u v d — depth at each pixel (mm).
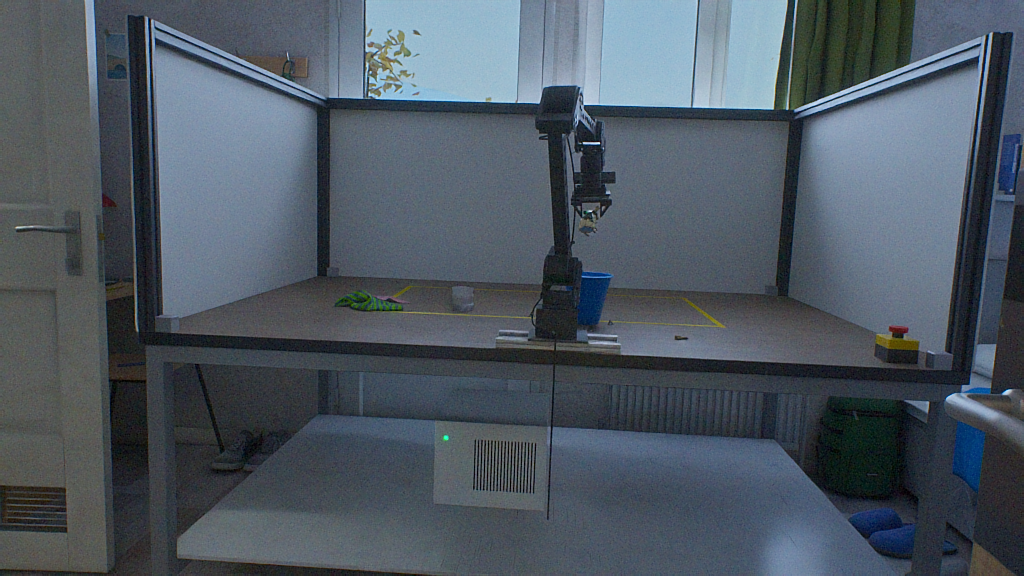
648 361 1621
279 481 2291
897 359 1638
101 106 3106
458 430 2129
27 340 2057
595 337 1732
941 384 1594
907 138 1911
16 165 1994
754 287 2867
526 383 3165
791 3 2827
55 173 1992
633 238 2875
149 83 1630
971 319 1561
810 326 2110
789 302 2637
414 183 2907
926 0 2880
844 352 1740
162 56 1749
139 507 2601
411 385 3206
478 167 2881
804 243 2662
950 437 1606
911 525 2486
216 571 2183
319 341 1668
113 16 3055
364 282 2785
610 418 3032
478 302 2357
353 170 2917
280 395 3229
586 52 3069
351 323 1893
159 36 1662
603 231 2879
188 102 1878
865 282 2127
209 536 1915
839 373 1595
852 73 2796
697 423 3016
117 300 3152
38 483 2108
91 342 2051
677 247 2867
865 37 2755
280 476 2332
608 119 2823
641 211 2859
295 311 2052
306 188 2775
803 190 2699
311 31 3019
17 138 1985
